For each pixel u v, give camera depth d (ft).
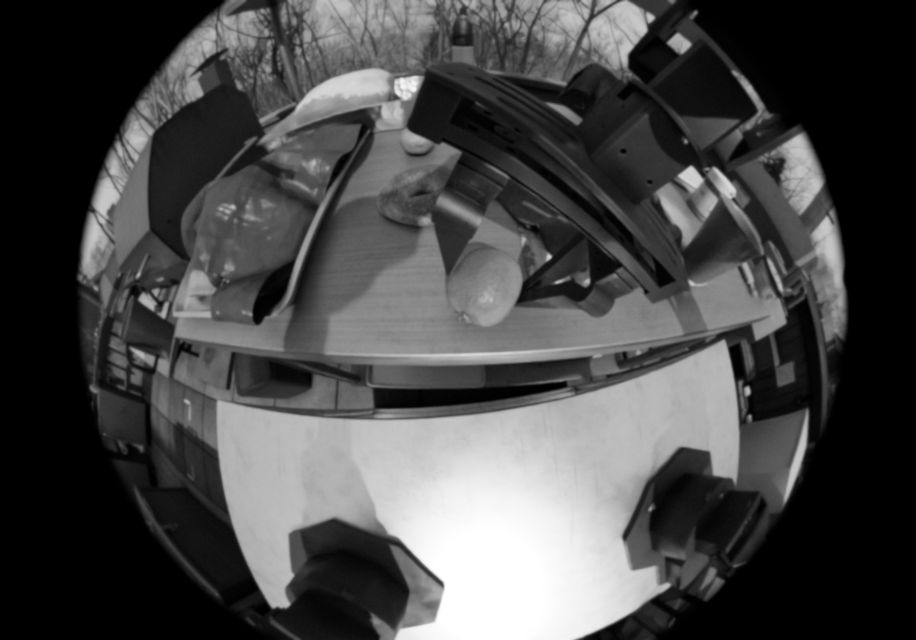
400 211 0.629
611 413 0.697
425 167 0.681
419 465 0.634
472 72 0.178
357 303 0.565
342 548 0.434
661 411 0.678
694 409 0.658
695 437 0.596
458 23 1.318
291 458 0.598
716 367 0.733
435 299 0.572
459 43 1.604
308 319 0.543
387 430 0.681
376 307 0.561
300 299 0.568
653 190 0.184
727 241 0.379
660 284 0.284
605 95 0.195
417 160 0.848
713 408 0.640
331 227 0.684
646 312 0.563
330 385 3.185
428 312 0.557
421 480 0.611
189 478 1.615
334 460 0.618
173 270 0.832
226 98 0.618
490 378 2.557
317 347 0.511
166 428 1.969
